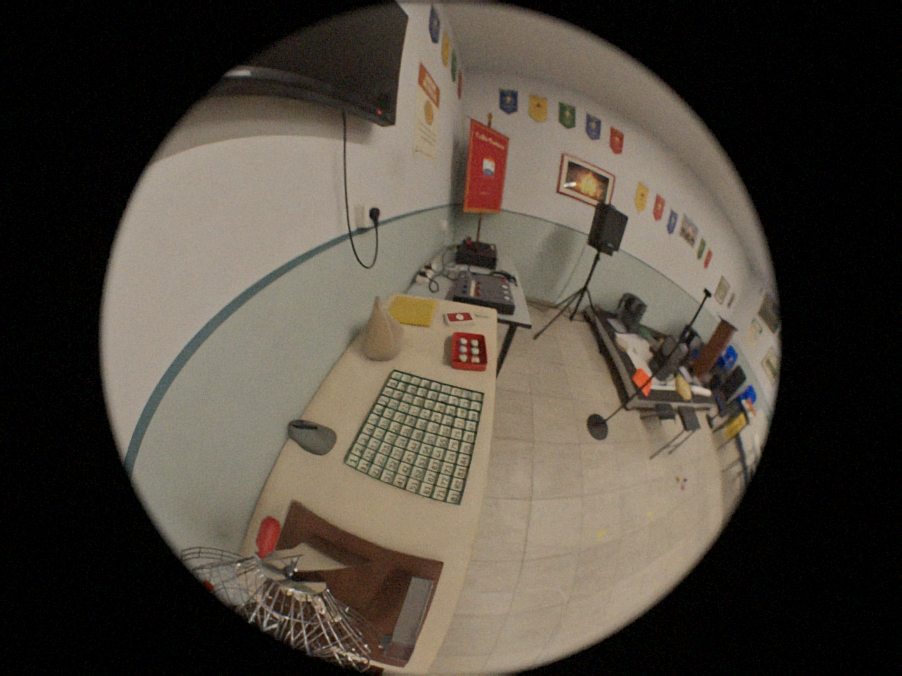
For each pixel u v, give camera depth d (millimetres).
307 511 210
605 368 1597
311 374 419
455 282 1064
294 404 361
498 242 2081
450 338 622
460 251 1227
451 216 1771
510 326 918
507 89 753
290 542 146
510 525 701
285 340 322
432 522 250
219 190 88
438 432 381
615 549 356
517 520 719
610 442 1005
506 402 1336
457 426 400
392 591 121
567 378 1505
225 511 99
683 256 1093
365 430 376
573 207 1529
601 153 940
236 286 186
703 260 848
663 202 865
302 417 378
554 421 1203
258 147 104
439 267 1224
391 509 263
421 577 136
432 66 299
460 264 1290
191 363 114
